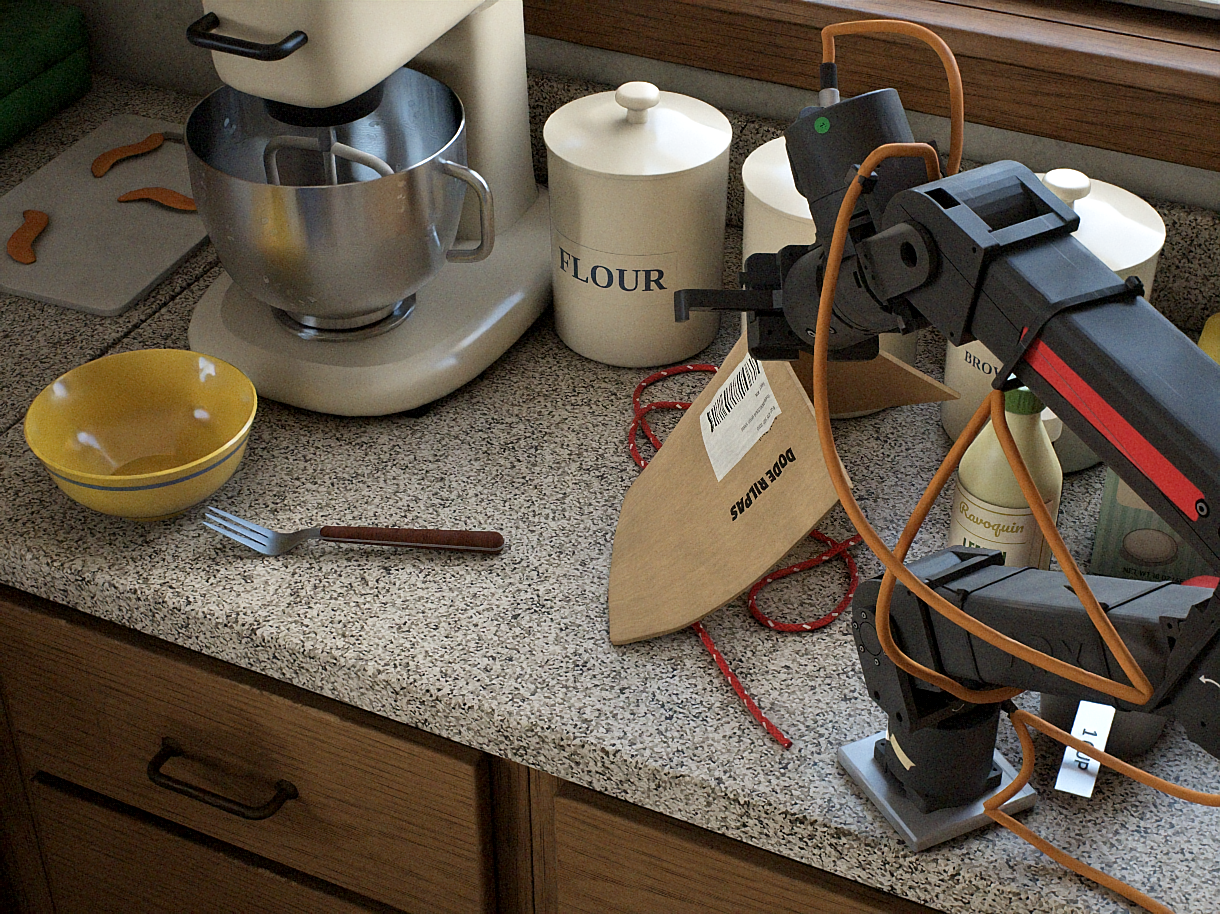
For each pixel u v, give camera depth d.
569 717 1.191
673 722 1.188
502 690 1.211
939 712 1.076
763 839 1.147
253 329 1.479
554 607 1.274
